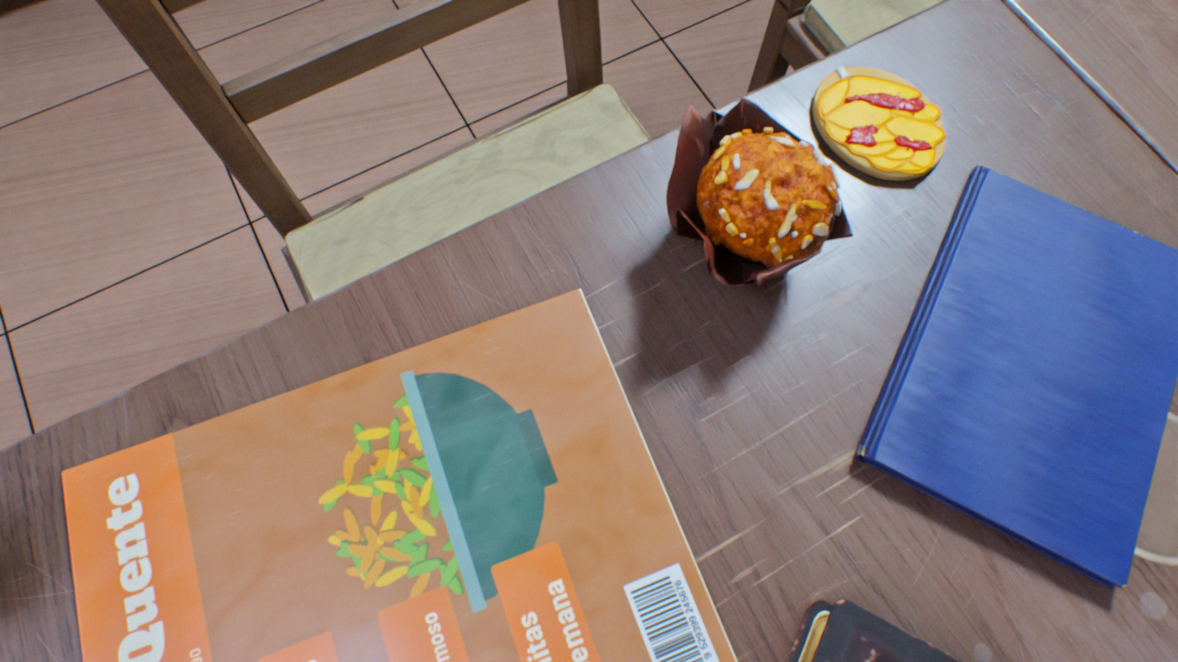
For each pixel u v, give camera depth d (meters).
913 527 0.341
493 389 0.362
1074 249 0.385
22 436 1.119
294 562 0.330
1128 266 0.381
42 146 1.325
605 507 0.341
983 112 0.433
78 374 1.158
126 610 0.322
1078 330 0.367
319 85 0.650
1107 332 0.367
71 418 0.360
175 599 0.324
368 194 0.749
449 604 0.324
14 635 0.322
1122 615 0.327
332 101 1.366
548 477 0.346
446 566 0.330
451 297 0.386
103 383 1.153
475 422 0.356
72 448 0.354
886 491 0.348
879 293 0.388
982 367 0.359
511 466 0.348
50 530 0.339
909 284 0.390
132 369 1.162
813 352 0.375
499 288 0.388
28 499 0.344
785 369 0.371
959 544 0.338
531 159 0.764
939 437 0.346
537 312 0.378
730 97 1.373
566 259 0.395
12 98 1.366
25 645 0.320
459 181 0.753
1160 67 0.447
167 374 0.369
